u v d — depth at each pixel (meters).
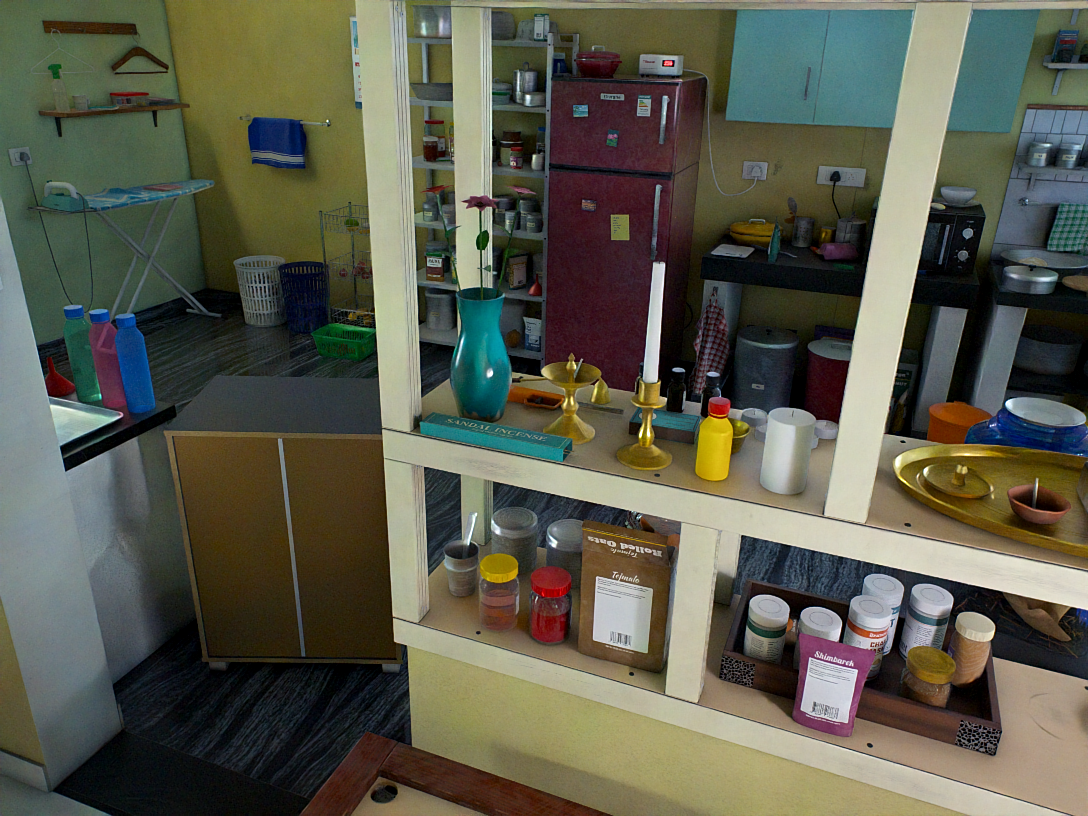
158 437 2.543
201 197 5.813
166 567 2.667
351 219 5.162
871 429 1.039
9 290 1.858
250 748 2.330
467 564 1.485
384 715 2.448
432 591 1.531
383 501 2.377
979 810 1.176
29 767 2.179
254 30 5.203
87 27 4.893
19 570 1.997
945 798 1.189
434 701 1.561
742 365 4.324
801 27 3.824
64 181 4.926
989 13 3.558
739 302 4.648
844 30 3.767
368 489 2.362
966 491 1.155
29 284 4.830
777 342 4.226
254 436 2.287
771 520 1.133
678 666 1.277
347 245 5.516
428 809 1.384
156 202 5.553
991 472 1.216
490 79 1.360
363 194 5.335
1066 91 3.822
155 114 5.416
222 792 2.198
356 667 2.628
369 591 2.496
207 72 5.435
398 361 1.265
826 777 1.299
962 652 1.287
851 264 4.034
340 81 5.112
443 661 1.515
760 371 4.267
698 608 1.226
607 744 1.441
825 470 1.219
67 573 2.122
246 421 2.342
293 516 2.396
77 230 5.054
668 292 4.262
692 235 4.567
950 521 1.098
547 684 1.388
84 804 2.163
